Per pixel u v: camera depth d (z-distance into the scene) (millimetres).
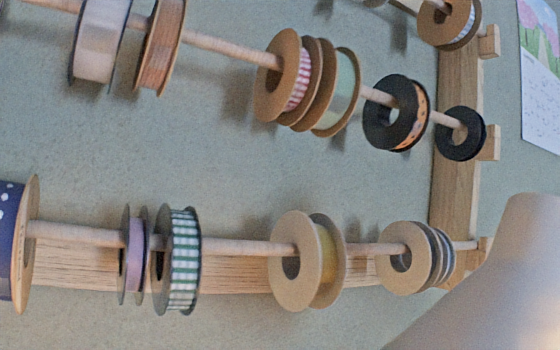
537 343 134
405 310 481
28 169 246
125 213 221
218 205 341
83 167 273
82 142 274
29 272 192
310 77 279
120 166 292
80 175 271
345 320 420
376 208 457
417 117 336
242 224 354
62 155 263
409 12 511
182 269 207
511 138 682
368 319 441
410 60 512
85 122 276
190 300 213
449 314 168
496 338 141
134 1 303
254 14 374
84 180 273
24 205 164
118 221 287
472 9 415
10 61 240
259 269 345
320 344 397
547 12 875
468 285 182
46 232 186
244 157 360
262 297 360
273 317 365
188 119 330
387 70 483
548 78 825
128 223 200
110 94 289
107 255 266
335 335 410
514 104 700
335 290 274
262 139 373
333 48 285
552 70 850
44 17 256
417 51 522
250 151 364
